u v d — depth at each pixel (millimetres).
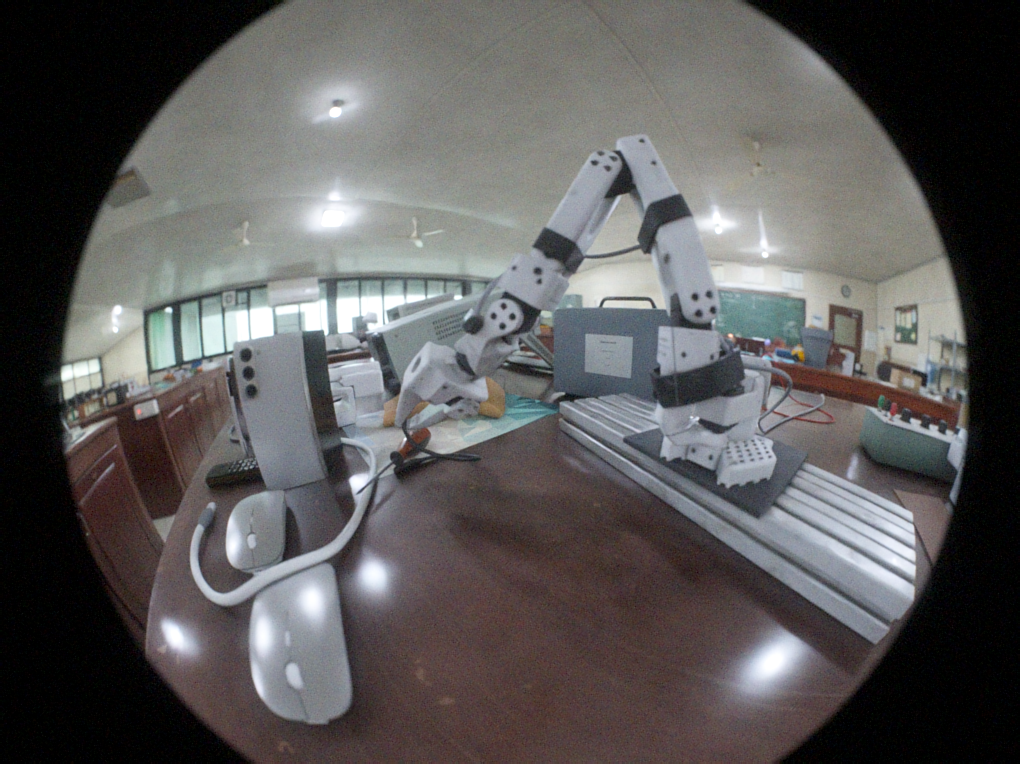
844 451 208
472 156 2304
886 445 129
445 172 2608
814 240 2344
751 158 1154
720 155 1585
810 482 132
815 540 80
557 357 552
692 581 125
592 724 54
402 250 4971
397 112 1358
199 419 1456
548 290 176
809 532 88
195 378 1458
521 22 552
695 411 182
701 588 117
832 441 245
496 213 4144
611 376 479
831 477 125
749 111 795
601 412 336
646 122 1471
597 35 604
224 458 249
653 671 74
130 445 510
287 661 52
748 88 564
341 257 4406
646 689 66
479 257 6304
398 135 1696
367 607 115
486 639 105
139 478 553
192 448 1196
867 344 2680
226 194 1375
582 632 107
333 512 198
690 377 154
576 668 86
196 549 92
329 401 288
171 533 91
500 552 172
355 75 778
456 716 60
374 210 3279
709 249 4847
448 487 253
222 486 189
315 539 161
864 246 1426
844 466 178
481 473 280
